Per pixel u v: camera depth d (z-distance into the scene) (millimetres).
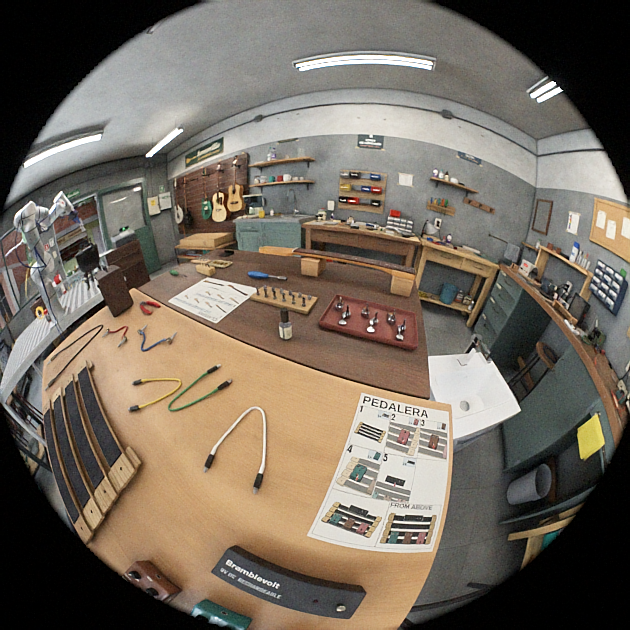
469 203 1406
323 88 1152
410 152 1400
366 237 1699
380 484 176
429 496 145
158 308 507
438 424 244
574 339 308
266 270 763
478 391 669
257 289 555
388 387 320
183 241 2749
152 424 209
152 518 73
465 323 1891
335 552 94
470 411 603
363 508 148
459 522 346
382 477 185
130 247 1528
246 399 291
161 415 229
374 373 349
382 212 1907
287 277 706
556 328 721
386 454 215
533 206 952
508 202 1145
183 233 3287
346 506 153
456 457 717
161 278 720
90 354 282
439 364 721
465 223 1562
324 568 71
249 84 931
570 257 493
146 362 319
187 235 3322
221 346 393
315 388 321
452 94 654
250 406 281
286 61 621
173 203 2988
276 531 118
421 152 1349
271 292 581
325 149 1708
